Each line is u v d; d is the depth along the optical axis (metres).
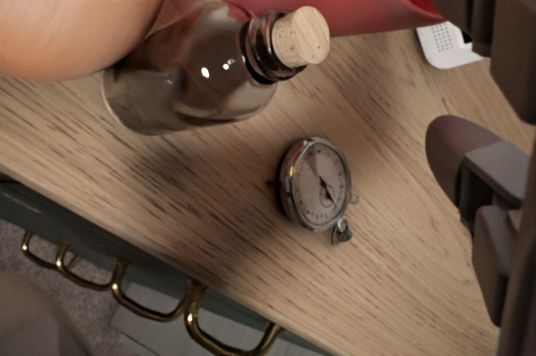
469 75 0.409
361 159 0.298
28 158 0.165
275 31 0.120
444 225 0.371
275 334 0.404
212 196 0.218
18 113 0.163
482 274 0.112
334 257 0.278
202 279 0.223
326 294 0.272
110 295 1.053
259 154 0.239
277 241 0.246
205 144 0.216
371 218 0.304
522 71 0.073
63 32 0.116
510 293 0.055
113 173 0.186
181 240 0.206
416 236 0.342
